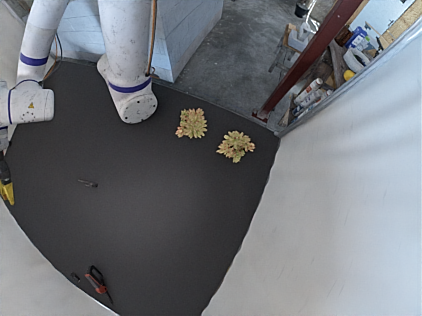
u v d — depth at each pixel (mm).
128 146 723
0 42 360
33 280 389
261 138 732
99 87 802
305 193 376
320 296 163
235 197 675
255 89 1611
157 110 762
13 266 353
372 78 204
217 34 1813
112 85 421
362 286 103
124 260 609
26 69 253
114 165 704
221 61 1694
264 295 308
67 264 585
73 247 610
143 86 459
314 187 350
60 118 764
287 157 585
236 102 1571
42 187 674
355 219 182
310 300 178
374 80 197
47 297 367
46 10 171
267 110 1339
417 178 82
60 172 694
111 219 650
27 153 718
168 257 618
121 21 241
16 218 621
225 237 638
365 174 196
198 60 1695
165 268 606
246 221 652
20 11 761
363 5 1198
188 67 1671
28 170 694
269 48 1774
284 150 637
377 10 1034
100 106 773
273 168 677
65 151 719
